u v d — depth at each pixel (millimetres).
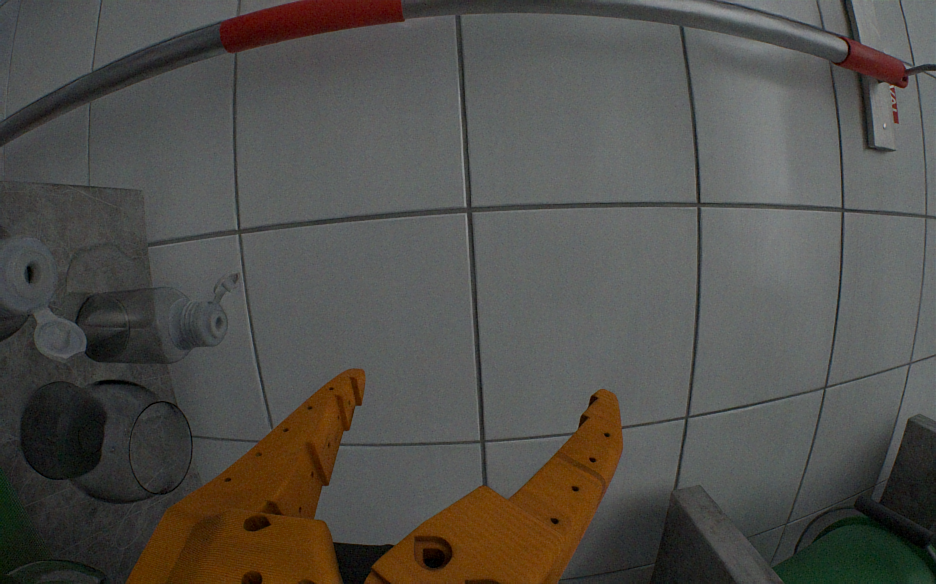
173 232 292
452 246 298
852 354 321
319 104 278
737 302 308
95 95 225
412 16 230
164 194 286
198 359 312
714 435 331
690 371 319
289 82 274
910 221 295
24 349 146
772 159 286
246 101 275
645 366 317
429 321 308
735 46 269
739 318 311
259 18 213
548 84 278
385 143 284
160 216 290
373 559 52
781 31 218
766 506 351
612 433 88
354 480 333
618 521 345
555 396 320
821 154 285
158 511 239
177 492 268
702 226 297
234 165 287
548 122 283
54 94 214
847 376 325
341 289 303
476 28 269
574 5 222
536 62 274
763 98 277
